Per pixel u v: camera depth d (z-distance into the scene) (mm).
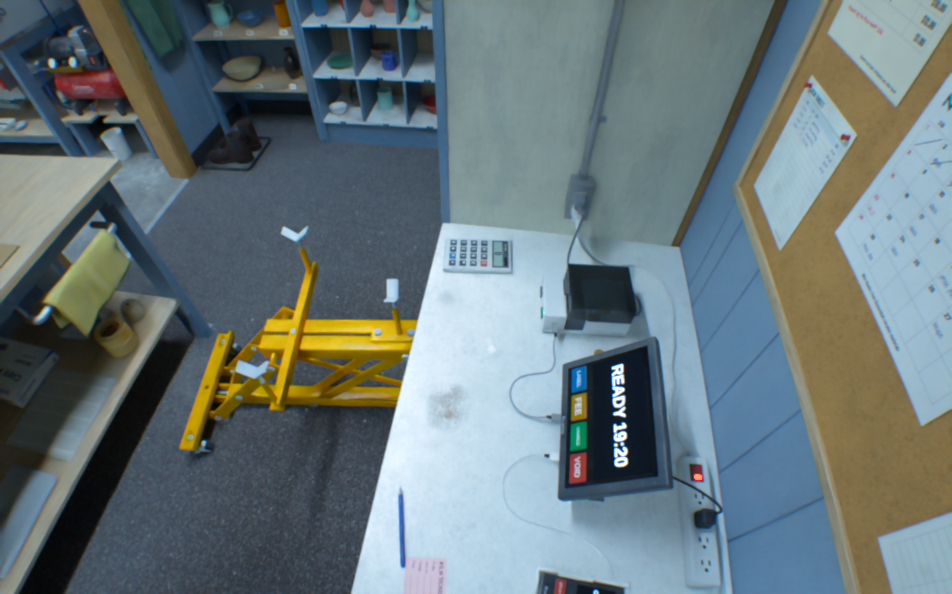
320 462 1628
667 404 950
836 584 501
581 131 1019
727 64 848
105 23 1948
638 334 1061
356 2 2283
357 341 1384
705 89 895
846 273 551
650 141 1009
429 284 1159
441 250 1230
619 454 739
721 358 921
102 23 1949
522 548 785
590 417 818
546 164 1102
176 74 2432
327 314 2036
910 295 441
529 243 1244
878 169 504
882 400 466
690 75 879
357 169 2679
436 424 933
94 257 1281
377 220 2405
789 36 741
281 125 3003
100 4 1877
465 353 1035
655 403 746
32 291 1758
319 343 1380
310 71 2473
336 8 2394
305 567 1409
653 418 733
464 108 1020
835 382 550
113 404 1460
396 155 2758
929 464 392
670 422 925
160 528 1470
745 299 848
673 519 807
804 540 577
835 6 592
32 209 1179
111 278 1340
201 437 1598
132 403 1762
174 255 2273
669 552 771
